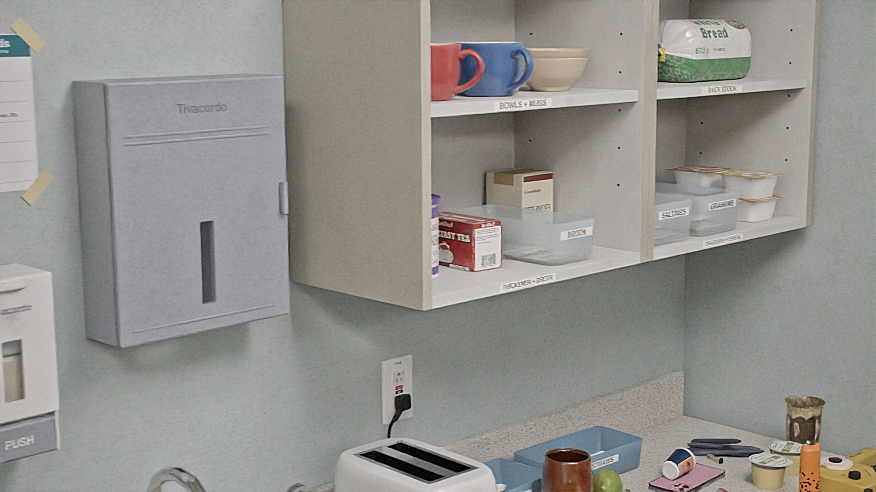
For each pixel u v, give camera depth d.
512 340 2.478
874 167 2.507
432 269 1.993
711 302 2.816
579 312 2.612
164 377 1.937
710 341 2.831
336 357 2.171
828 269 2.605
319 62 1.958
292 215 2.053
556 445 2.535
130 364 1.893
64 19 1.758
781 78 2.544
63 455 1.835
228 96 1.838
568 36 2.262
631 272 2.717
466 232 2.045
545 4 2.290
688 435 2.737
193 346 1.967
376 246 1.916
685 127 2.755
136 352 1.898
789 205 2.601
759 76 2.614
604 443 2.606
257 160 1.886
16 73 1.718
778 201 2.618
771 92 2.599
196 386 1.979
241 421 2.047
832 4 2.529
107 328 1.784
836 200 2.573
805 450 2.320
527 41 2.331
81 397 1.844
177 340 1.945
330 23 1.928
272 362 2.077
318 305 2.130
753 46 2.615
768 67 2.597
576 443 2.574
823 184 2.589
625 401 2.719
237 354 2.026
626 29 2.171
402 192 1.860
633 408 2.742
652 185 2.208
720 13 2.661
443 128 2.253
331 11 1.923
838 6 2.520
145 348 1.908
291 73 2.010
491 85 1.992
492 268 2.070
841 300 2.593
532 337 2.519
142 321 1.782
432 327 2.322
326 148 1.971
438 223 2.095
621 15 2.175
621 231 2.231
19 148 1.733
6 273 1.673
